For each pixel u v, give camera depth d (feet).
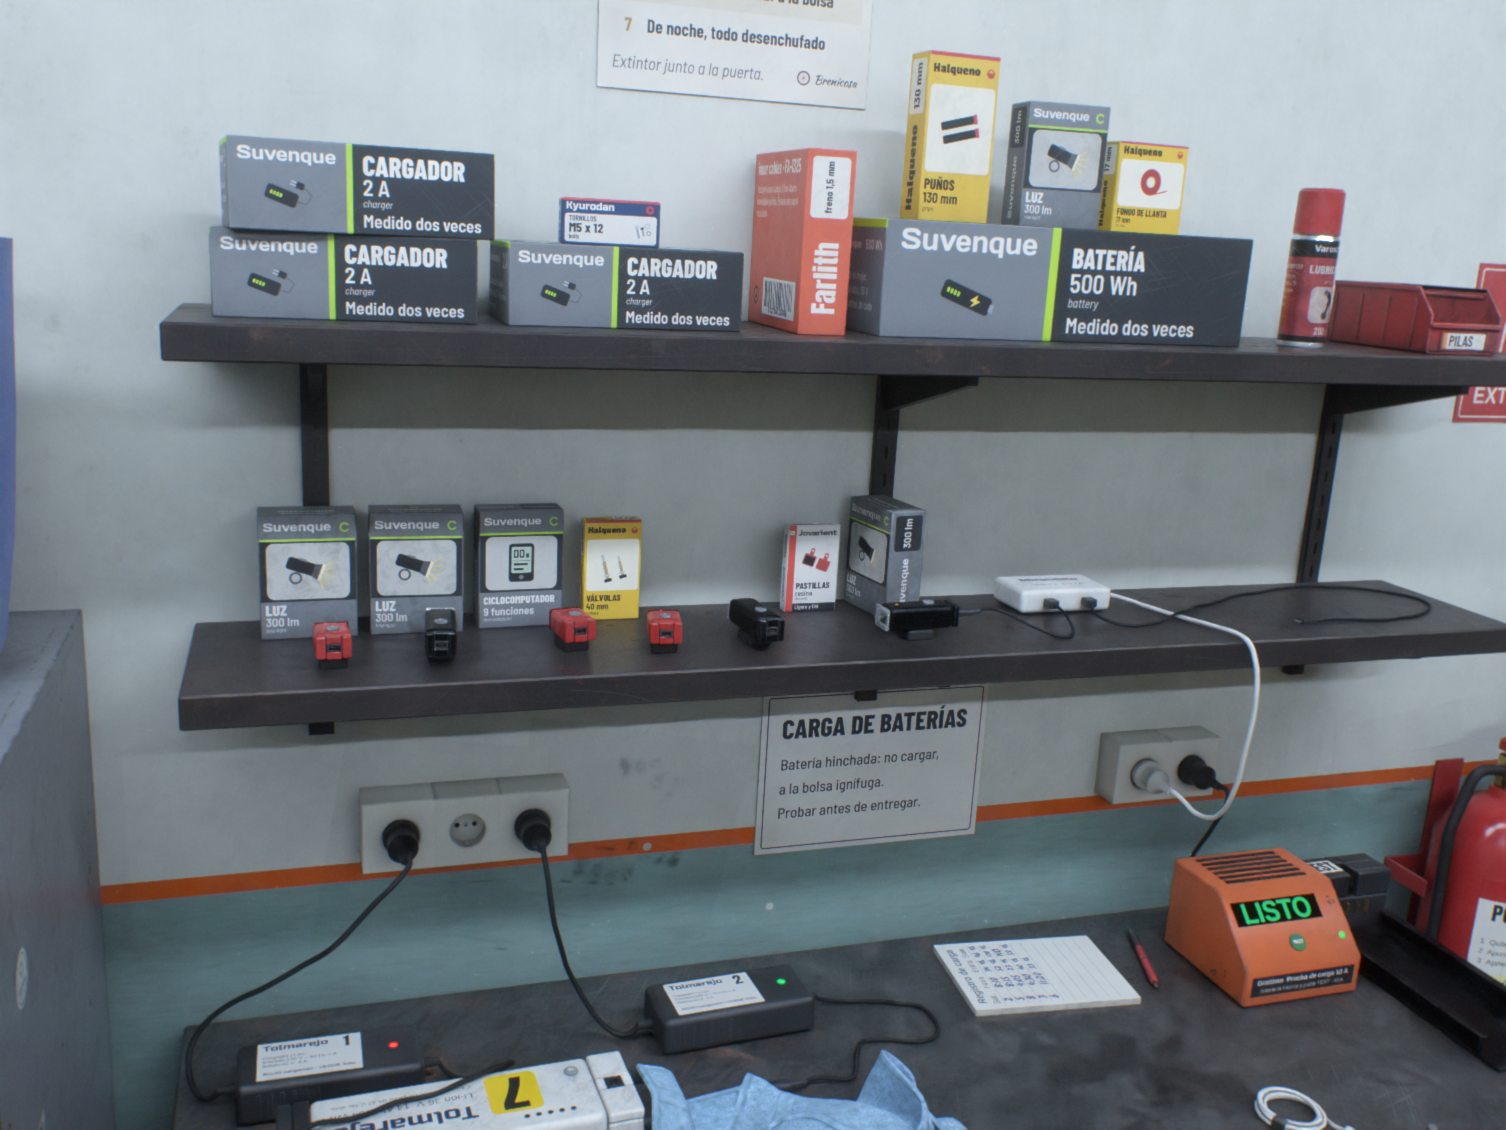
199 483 4.464
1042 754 5.773
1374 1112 4.745
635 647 4.514
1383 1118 4.715
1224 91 5.280
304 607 4.392
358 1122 4.093
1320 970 5.424
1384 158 5.582
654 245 4.191
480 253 4.563
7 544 3.722
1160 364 4.574
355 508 4.639
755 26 4.655
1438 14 5.496
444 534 4.480
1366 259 5.675
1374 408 5.536
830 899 5.619
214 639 4.360
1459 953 6.200
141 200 4.211
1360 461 5.920
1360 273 5.682
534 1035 4.925
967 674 4.634
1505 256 5.895
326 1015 4.978
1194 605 5.376
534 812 4.926
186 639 4.571
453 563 4.511
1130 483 5.581
